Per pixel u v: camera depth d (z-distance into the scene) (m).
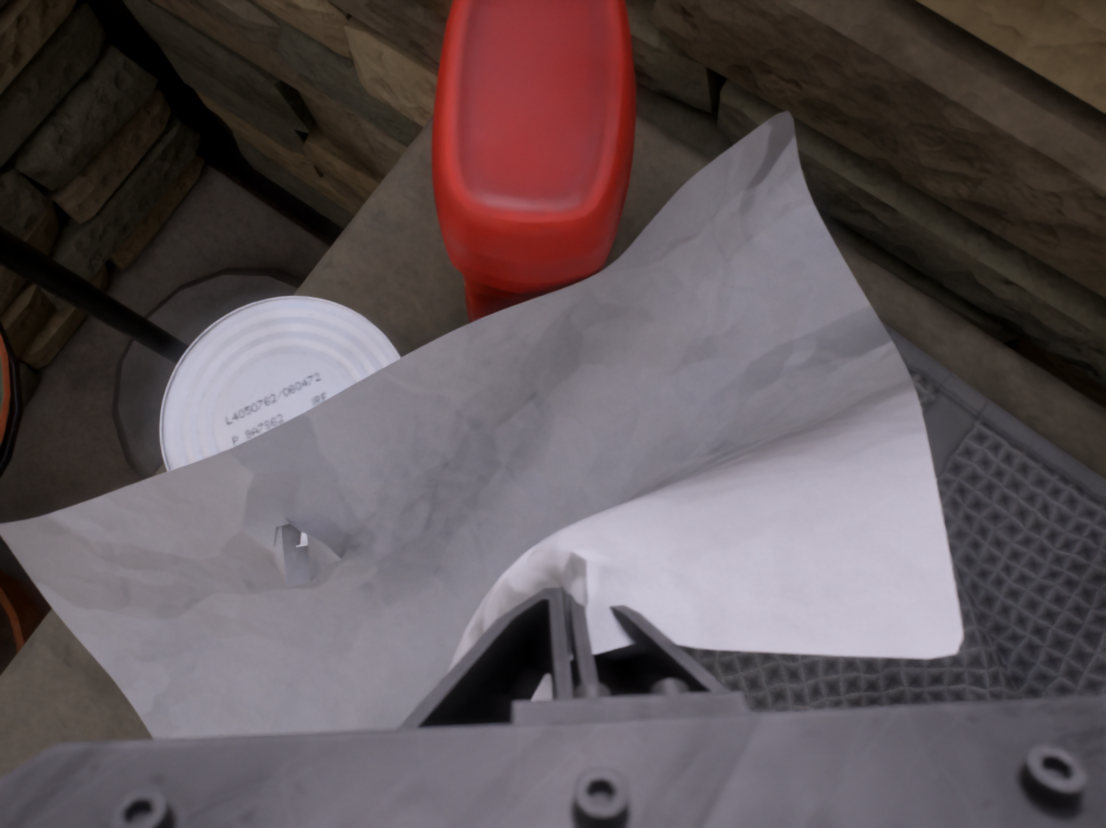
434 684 0.267
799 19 0.304
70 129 0.922
